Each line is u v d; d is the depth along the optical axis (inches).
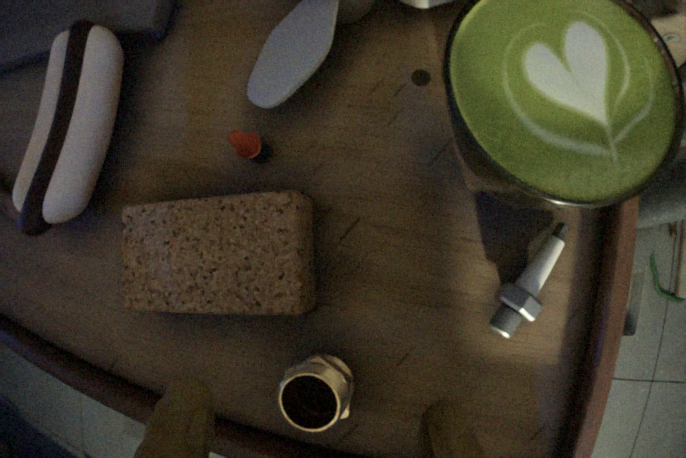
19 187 7.45
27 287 9.20
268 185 8.31
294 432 7.73
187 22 9.12
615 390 39.04
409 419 7.44
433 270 7.67
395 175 7.95
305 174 8.21
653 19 13.40
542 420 7.05
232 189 8.42
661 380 38.17
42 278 9.11
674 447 36.67
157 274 7.27
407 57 8.16
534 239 7.45
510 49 4.38
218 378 8.07
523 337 7.29
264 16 8.77
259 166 8.38
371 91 8.19
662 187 20.96
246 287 6.98
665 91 4.05
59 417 49.20
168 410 4.66
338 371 7.00
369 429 7.53
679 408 37.26
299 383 7.70
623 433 38.22
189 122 8.76
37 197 7.32
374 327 7.72
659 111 4.04
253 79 7.90
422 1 7.68
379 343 7.68
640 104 4.09
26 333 8.98
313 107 8.34
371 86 8.20
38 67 10.03
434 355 7.50
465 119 4.33
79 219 9.04
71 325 8.80
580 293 7.21
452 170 7.80
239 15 8.89
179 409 4.68
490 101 4.35
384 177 7.98
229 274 7.05
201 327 8.23
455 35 4.42
